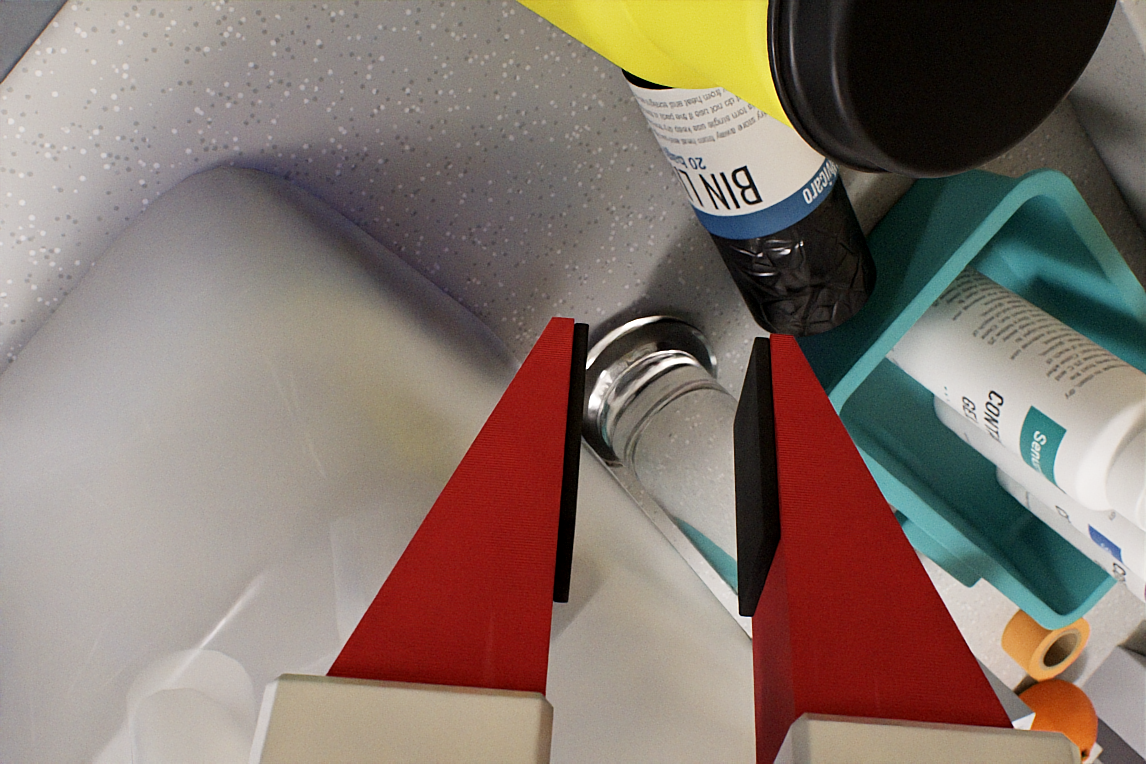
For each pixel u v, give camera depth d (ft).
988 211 1.551
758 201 1.399
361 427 0.862
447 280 1.473
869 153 0.622
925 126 0.625
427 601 0.442
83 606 0.928
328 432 0.862
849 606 0.450
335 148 1.325
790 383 0.520
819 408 0.511
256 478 0.867
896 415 1.960
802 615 0.446
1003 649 2.518
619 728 0.833
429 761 0.392
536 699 0.407
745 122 1.322
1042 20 0.623
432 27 1.303
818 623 0.444
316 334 0.967
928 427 2.013
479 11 1.318
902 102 0.610
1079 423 1.469
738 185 1.383
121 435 1.021
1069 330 1.583
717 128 1.326
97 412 1.070
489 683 0.422
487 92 1.370
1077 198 1.602
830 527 0.472
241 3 1.205
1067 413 1.483
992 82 0.630
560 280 1.547
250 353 0.970
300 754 0.391
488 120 1.389
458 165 1.401
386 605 0.440
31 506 1.065
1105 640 2.704
